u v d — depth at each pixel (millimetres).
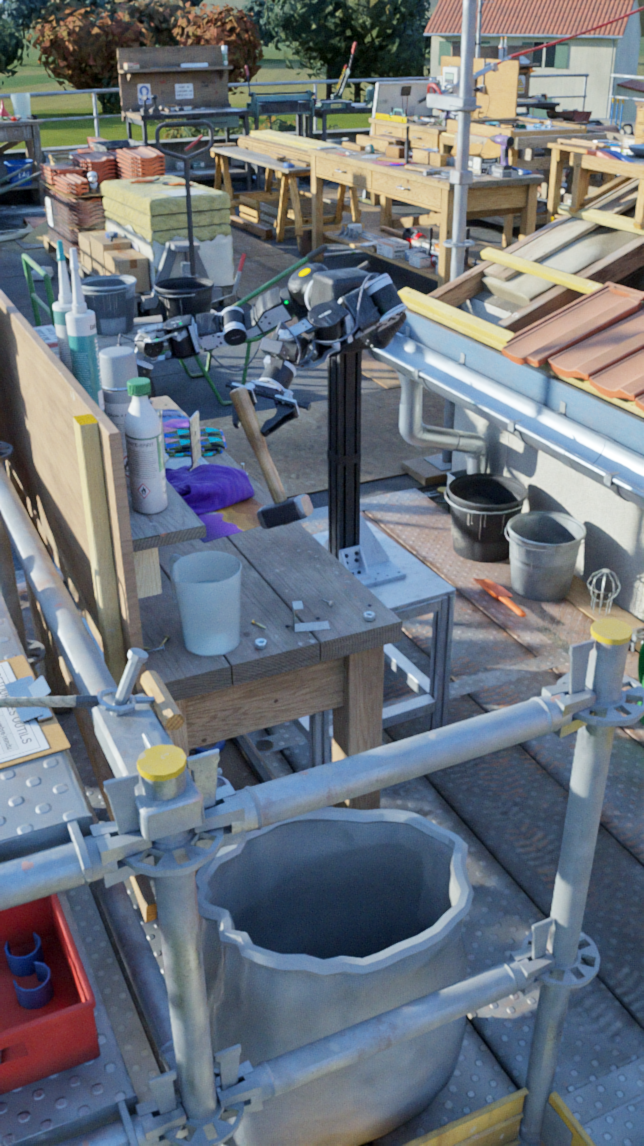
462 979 1719
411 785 2678
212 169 11540
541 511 3587
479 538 3685
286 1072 1414
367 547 2684
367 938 1989
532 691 3042
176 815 1099
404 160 7031
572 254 3763
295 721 2724
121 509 1450
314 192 7954
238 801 1159
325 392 5409
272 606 1814
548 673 3123
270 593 1854
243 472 2227
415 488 4326
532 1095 1753
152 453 1517
